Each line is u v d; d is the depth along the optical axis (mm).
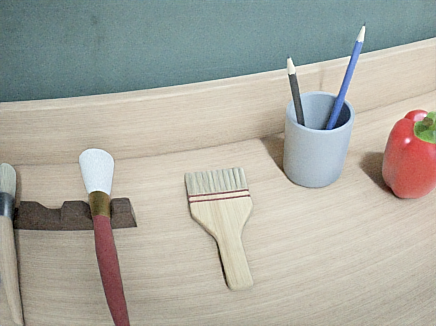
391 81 521
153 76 428
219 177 393
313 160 374
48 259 256
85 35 382
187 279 274
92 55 393
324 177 386
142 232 321
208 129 441
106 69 404
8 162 361
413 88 547
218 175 396
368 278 276
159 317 227
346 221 348
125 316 201
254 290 268
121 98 392
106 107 385
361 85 501
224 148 454
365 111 528
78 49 384
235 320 234
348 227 340
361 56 495
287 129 388
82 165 348
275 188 395
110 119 392
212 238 325
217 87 425
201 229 335
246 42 454
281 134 483
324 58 504
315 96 422
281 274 287
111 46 397
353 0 486
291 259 304
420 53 522
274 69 482
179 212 353
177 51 427
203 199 359
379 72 505
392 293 255
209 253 307
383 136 476
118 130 400
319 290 268
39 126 363
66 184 362
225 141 457
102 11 380
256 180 406
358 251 309
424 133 364
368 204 369
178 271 282
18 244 259
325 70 469
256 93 445
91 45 388
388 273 279
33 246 265
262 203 374
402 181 354
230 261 288
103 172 344
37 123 360
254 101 448
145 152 423
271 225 345
